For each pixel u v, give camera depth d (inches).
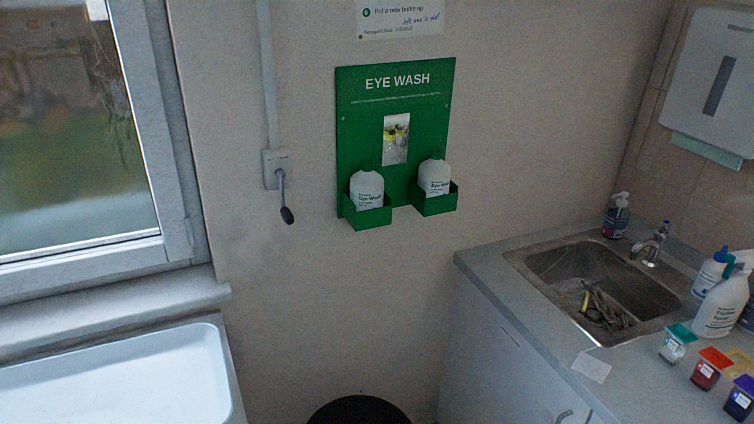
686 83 48.64
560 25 48.22
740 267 43.27
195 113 38.30
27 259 42.80
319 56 40.05
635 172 60.85
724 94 45.55
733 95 44.85
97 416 37.19
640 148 59.60
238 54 37.45
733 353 44.93
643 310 55.95
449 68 45.15
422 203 47.72
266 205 44.82
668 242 58.09
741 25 43.16
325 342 56.74
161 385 39.78
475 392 61.06
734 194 50.44
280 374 56.34
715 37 45.34
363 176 44.38
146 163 41.51
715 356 39.92
